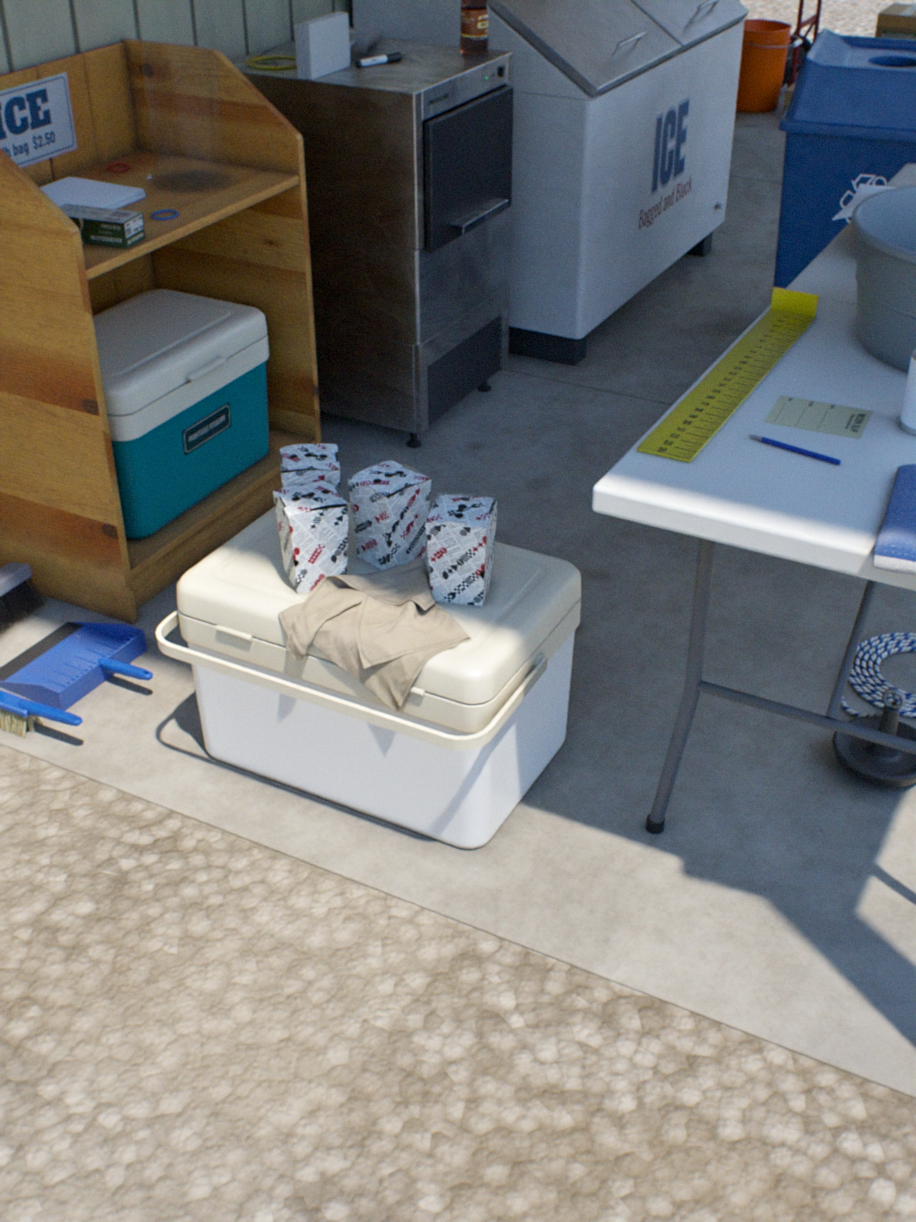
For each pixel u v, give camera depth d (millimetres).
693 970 2161
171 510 3074
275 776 2523
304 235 3168
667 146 4249
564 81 3677
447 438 3719
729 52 4534
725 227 5207
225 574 2411
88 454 2778
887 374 2228
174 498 3071
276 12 3620
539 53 3679
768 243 5053
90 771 2563
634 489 1904
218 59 3052
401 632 2243
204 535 3171
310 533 2298
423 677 2213
